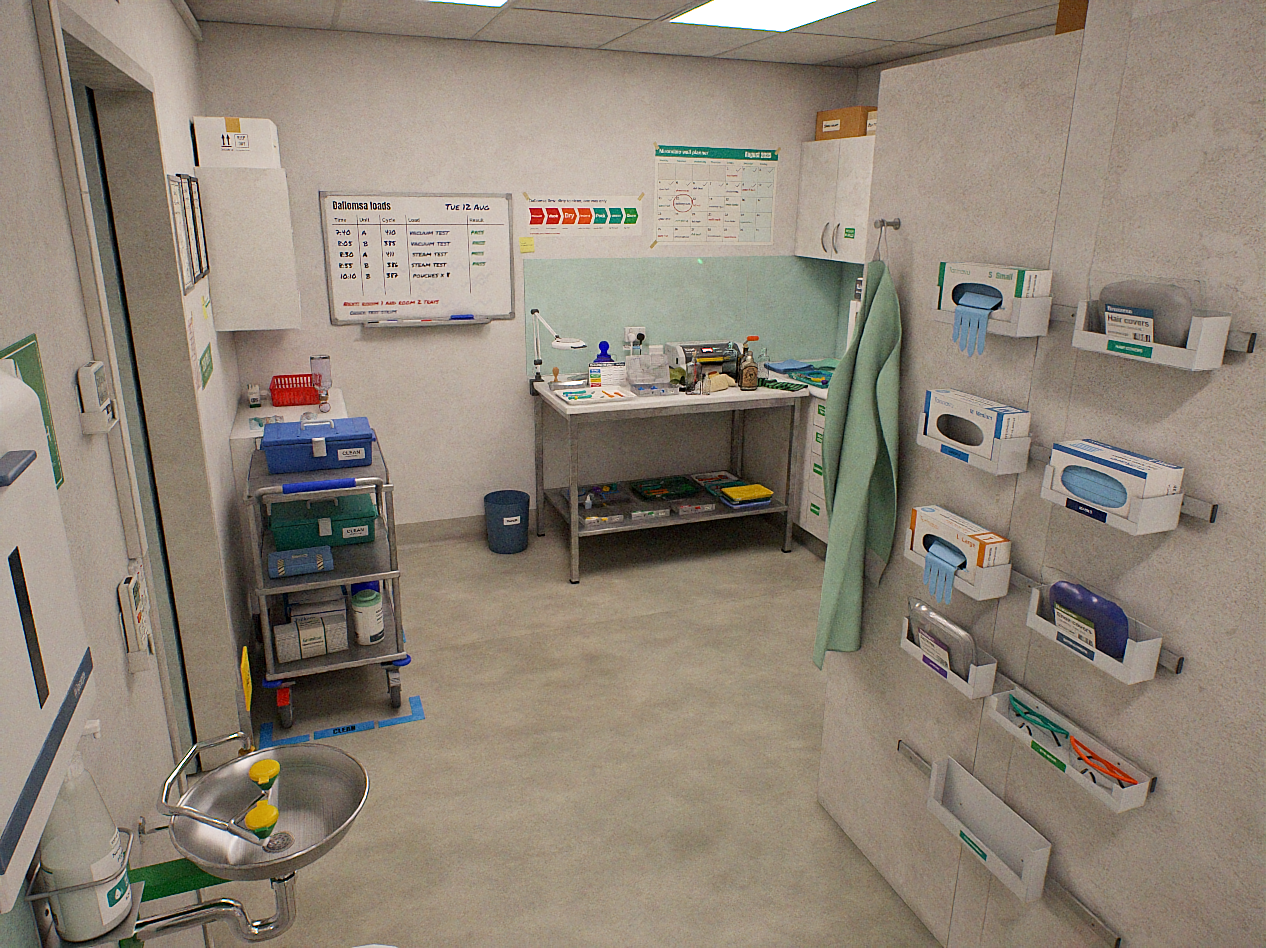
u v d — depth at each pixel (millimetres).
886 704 2300
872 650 2338
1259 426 1320
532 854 2458
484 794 2702
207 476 2549
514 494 4643
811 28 3638
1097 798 1567
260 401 3822
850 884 2364
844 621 2347
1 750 568
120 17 1927
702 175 4581
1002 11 3269
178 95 2826
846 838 2534
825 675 3401
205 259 3062
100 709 1234
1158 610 1512
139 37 2160
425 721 3073
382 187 4050
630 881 2366
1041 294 1633
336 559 3106
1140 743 1572
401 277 4183
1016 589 1823
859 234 4309
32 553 664
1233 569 1379
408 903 2283
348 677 3347
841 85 4716
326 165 3942
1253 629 1358
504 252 4322
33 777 617
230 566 2971
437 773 2798
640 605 3966
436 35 3898
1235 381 1348
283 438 2992
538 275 4419
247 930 1316
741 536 4790
